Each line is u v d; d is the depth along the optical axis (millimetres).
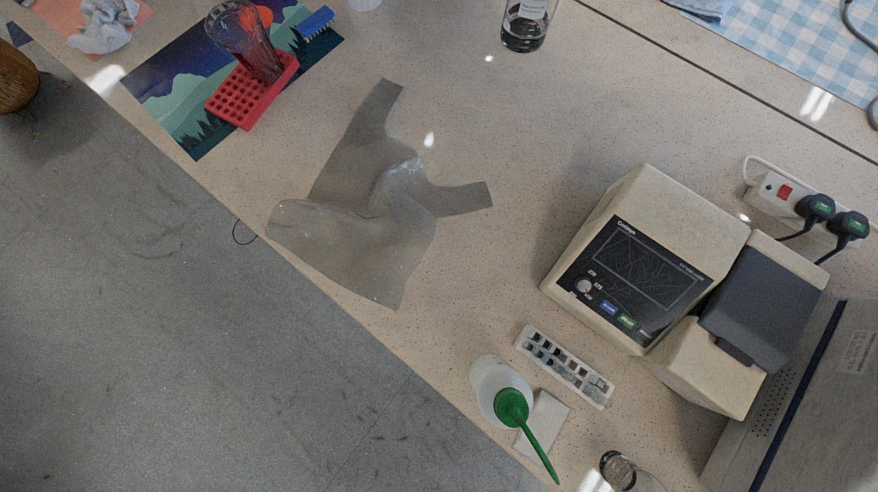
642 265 455
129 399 1344
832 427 369
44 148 1662
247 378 1355
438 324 534
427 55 674
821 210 517
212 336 1403
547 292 516
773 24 673
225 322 1417
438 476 1249
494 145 616
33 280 1484
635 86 644
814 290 421
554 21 690
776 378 458
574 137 617
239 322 1415
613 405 497
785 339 406
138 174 1613
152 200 1574
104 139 1669
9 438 1315
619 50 667
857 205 571
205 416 1321
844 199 574
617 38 675
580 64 660
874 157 594
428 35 687
